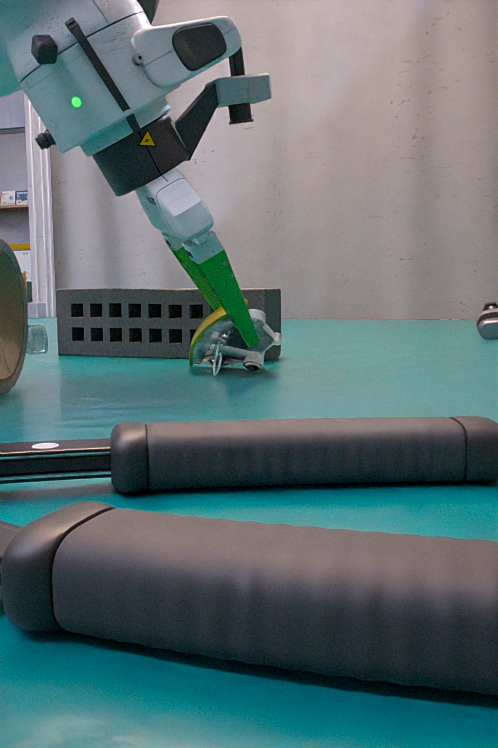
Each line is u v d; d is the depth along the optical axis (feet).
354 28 4.812
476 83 4.612
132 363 2.016
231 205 5.205
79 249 5.551
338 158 4.917
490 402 1.293
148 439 0.709
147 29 1.337
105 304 2.200
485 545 0.391
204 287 1.714
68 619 0.406
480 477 0.735
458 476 0.737
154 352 2.162
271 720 0.341
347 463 0.725
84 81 1.313
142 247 5.408
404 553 0.380
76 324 2.243
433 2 4.656
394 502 0.689
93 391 1.458
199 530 0.418
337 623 0.354
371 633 0.349
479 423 0.748
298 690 0.366
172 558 0.388
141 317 2.163
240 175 5.164
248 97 1.483
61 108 1.349
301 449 0.719
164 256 5.386
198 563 0.383
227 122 5.141
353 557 0.377
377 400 1.323
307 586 0.361
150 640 0.389
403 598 0.348
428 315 4.881
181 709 0.350
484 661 0.339
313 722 0.339
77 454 0.709
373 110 4.840
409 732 0.331
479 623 0.338
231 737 0.328
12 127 20.065
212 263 1.447
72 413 1.198
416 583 0.352
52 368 1.895
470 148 4.676
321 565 0.370
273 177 5.071
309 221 4.990
